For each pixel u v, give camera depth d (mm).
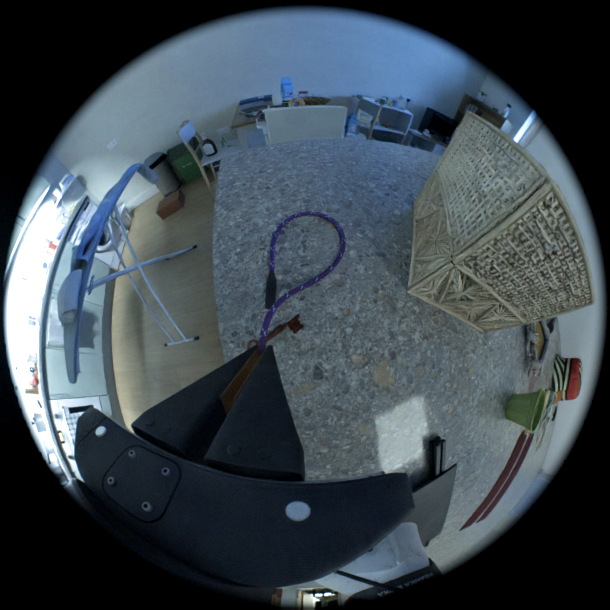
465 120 59
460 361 186
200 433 51
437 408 171
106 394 733
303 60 447
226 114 946
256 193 257
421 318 203
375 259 223
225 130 1136
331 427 173
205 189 1418
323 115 406
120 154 644
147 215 1398
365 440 167
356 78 659
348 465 158
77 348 216
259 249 227
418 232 218
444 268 132
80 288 249
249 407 67
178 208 1340
